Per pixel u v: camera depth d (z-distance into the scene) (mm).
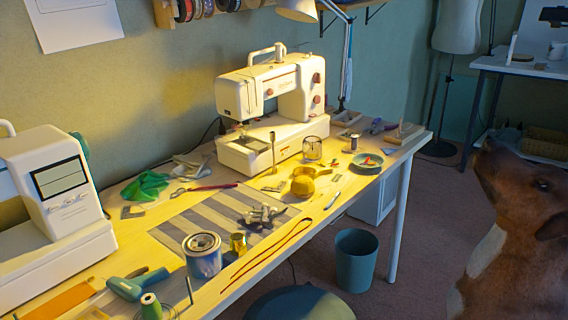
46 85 974
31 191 728
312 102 1292
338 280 1738
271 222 948
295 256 1940
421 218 2171
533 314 916
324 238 2053
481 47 2706
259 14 1438
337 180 1130
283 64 1192
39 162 723
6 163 690
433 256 1900
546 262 861
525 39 2454
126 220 1000
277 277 1819
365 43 2066
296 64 1198
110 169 1172
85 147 813
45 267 767
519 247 879
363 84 2182
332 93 1970
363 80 2169
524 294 913
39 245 788
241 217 988
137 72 1145
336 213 1014
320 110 1339
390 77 2412
